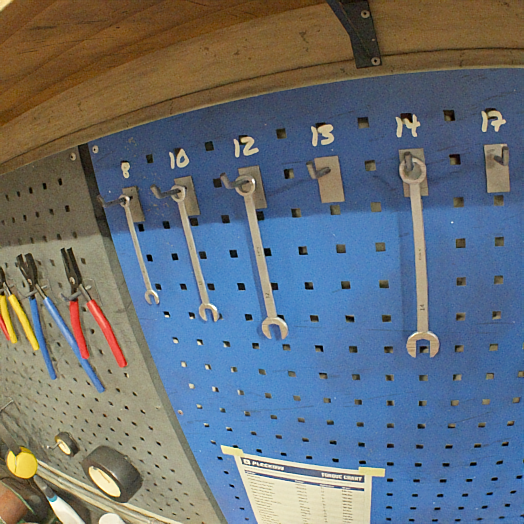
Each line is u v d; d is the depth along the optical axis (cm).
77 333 55.8
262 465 56.8
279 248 41.7
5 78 28.0
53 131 50.4
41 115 50.2
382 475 49.1
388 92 32.1
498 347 36.6
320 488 54.6
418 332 37.3
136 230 47.8
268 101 36.2
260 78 38.1
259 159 38.8
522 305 34.1
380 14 31.4
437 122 31.5
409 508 50.3
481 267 34.6
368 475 50.0
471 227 33.7
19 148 54.4
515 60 28.2
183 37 36.7
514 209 31.4
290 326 44.9
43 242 56.0
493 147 30.1
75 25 22.3
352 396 45.6
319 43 34.6
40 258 57.8
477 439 41.6
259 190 39.8
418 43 31.3
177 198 42.0
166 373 56.0
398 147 33.6
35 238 56.6
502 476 42.3
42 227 54.9
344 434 48.4
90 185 48.9
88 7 19.8
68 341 57.7
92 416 70.9
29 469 80.2
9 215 57.5
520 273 33.2
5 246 61.2
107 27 25.5
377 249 40.5
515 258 32.9
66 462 90.3
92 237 51.2
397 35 31.7
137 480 70.5
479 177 31.8
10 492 86.4
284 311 44.4
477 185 32.1
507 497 43.3
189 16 29.1
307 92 34.6
